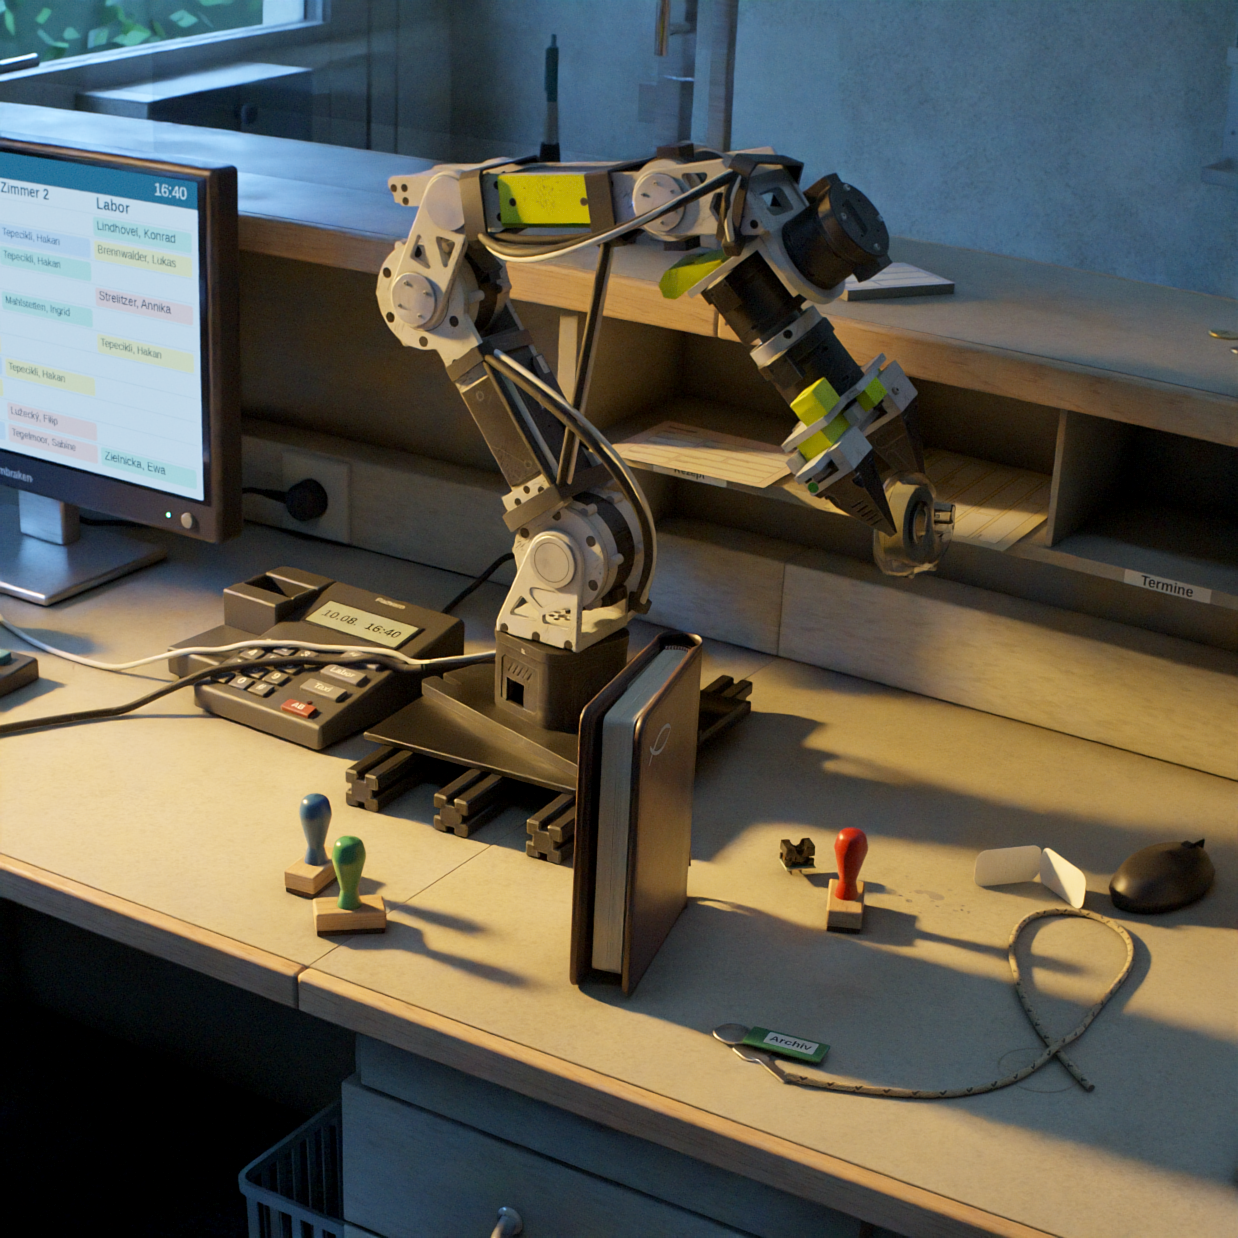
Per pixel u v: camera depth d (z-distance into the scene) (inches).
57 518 90.80
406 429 92.64
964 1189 56.42
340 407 93.93
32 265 84.43
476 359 70.73
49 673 81.55
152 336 82.44
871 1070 60.98
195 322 81.07
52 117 99.60
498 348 70.78
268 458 94.06
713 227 64.89
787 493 76.46
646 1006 63.37
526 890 68.86
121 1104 111.03
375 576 90.89
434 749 73.70
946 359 70.61
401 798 73.86
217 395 82.00
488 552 90.14
